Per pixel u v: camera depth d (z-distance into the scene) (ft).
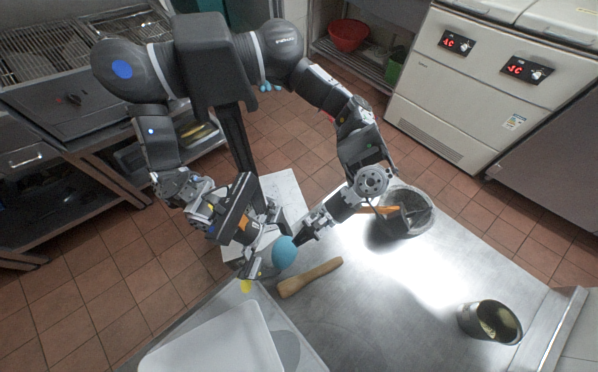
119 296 4.377
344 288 1.888
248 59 1.513
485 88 4.591
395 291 1.884
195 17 1.438
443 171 6.028
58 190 4.735
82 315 4.227
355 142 1.416
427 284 1.918
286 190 3.802
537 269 4.813
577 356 1.484
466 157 5.664
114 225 5.079
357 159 1.386
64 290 4.428
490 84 4.502
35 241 4.233
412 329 1.752
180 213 5.255
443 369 1.639
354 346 1.688
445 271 1.975
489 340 1.603
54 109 3.257
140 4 4.215
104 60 1.323
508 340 1.581
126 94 1.396
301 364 1.626
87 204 4.593
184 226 5.099
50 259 4.669
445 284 1.922
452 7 4.354
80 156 3.663
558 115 4.091
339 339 1.708
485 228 5.238
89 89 3.339
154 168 1.611
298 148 6.310
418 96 5.644
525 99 4.284
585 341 1.516
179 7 9.675
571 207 4.614
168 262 4.701
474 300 1.867
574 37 3.491
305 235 1.404
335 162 6.095
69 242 4.878
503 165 4.980
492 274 1.974
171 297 4.377
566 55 3.705
